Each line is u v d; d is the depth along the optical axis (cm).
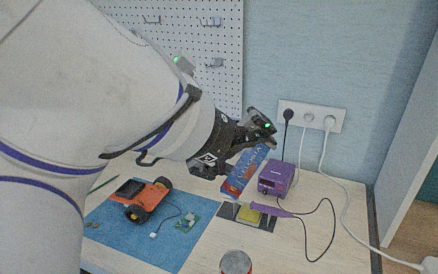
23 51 13.2
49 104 15.6
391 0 60.7
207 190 82.8
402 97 70.4
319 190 83.3
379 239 67.2
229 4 73.9
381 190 75.8
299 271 58.3
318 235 67.3
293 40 74.1
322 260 60.8
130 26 91.2
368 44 67.2
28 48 13.3
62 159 17.9
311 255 62.0
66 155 17.9
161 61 21.1
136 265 59.2
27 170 16.7
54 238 14.5
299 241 65.6
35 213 14.6
